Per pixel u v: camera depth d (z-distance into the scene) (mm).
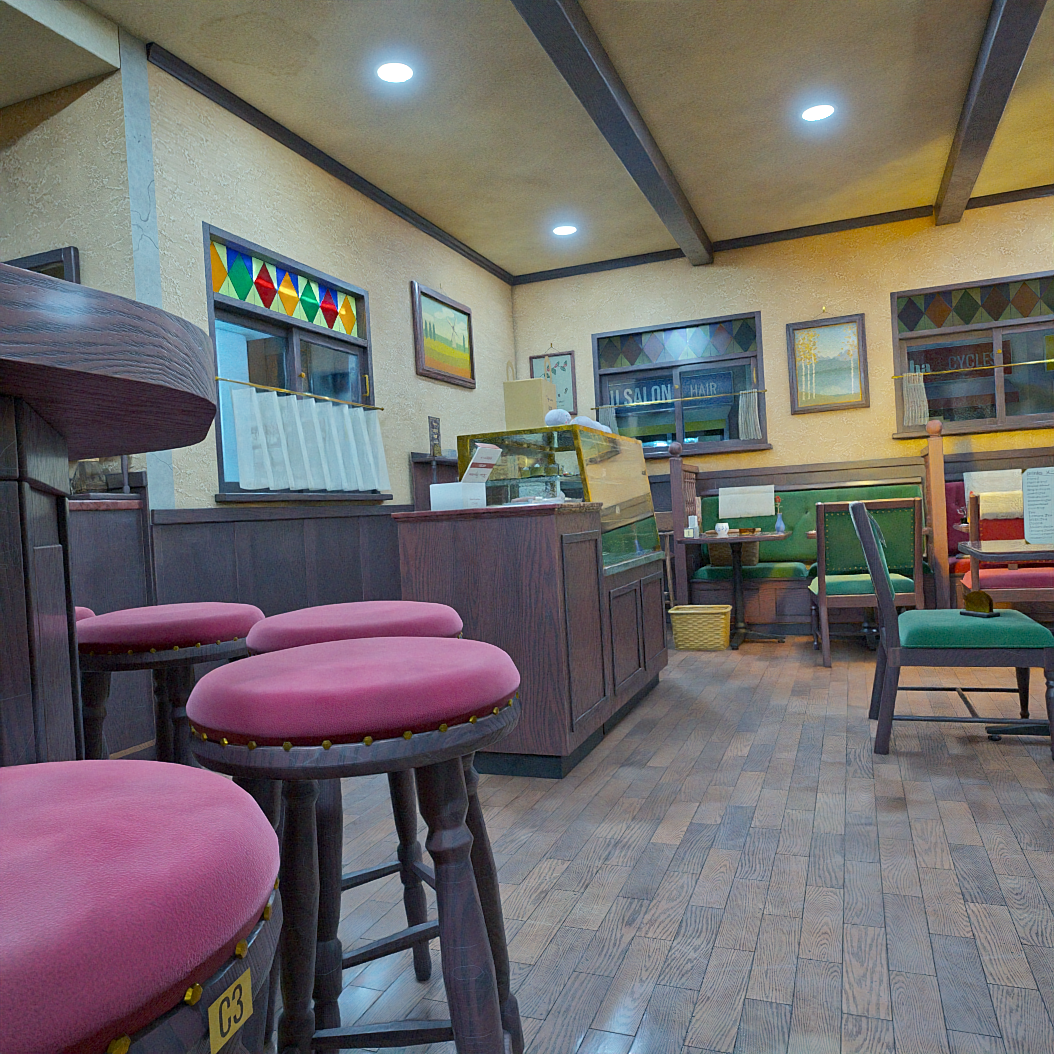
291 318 3736
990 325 5115
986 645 2527
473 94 3512
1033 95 3810
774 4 2997
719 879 1830
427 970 1490
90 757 1391
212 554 3195
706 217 5179
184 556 3061
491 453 2742
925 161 4499
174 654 1326
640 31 3118
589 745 2850
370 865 2012
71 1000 284
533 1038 1312
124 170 2916
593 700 2818
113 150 2931
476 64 3281
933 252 5215
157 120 3050
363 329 4328
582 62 3063
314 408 3784
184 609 1444
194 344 796
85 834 365
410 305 4773
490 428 5757
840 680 3745
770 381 5600
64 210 3026
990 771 2427
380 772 697
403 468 4608
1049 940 1508
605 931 1632
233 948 355
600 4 2938
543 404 3183
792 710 3261
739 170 4476
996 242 5088
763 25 3126
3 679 715
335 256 4086
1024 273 5040
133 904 318
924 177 4727
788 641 4858
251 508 3396
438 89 3454
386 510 4380
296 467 3634
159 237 3032
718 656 4508
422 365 4804
